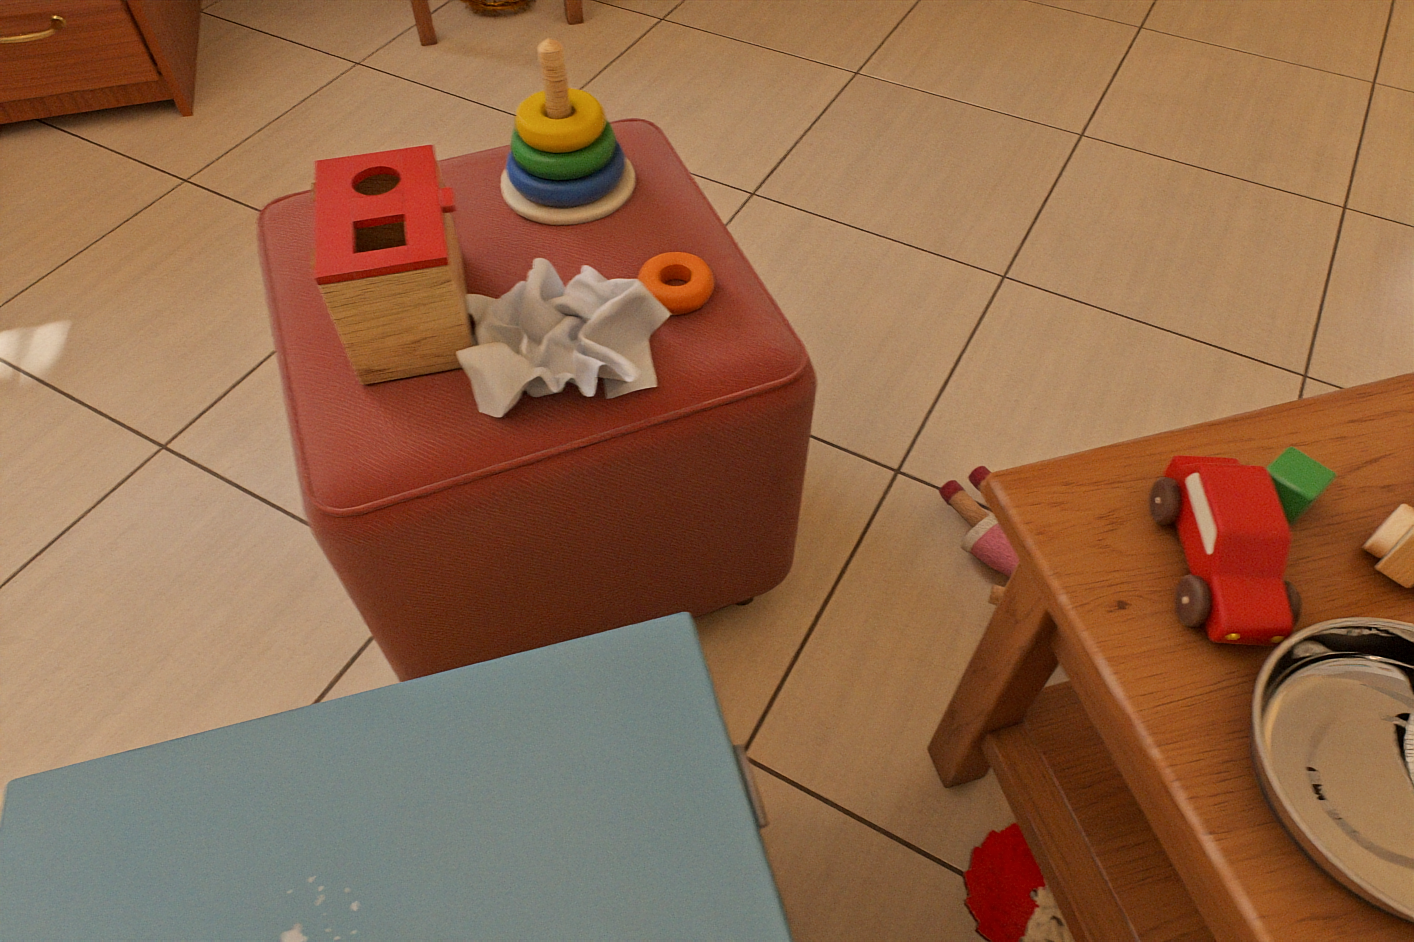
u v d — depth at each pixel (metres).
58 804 0.535
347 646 1.038
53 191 1.545
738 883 0.507
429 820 0.529
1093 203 1.508
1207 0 1.909
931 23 1.860
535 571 0.797
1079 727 0.821
